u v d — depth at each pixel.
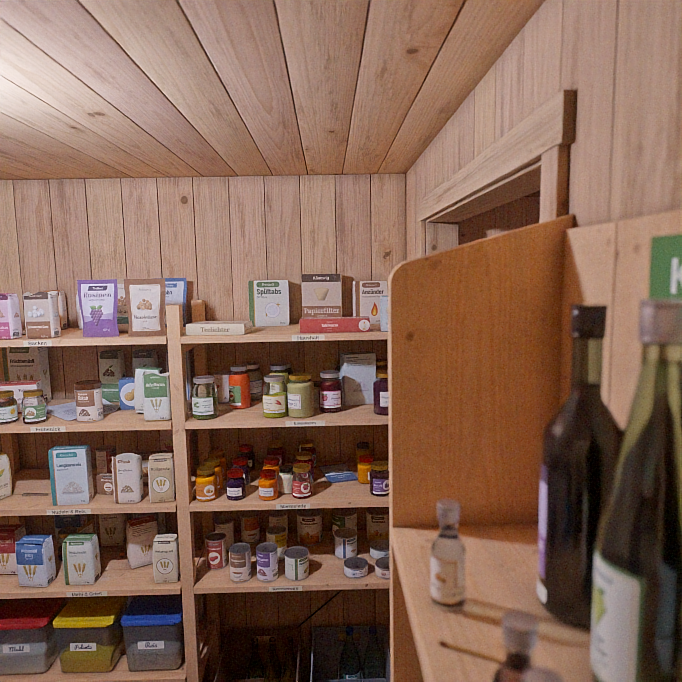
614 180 0.590
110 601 2.032
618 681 0.406
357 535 2.213
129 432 2.202
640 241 0.519
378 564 1.926
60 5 0.753
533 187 1.016
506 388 0.709
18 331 1.801
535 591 0.577
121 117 1.288
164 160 1.777
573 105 0.677
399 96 1.173
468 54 0.952
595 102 0.629
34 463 2.211
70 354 2.160
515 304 0.696
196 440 2.210
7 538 1.949
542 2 0.771
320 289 2.073
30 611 1.980
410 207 2.008
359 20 0.816
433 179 1.574
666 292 0.480
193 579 1.873
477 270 0.690
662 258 0.485
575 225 0.685
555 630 0.514
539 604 0.554
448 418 0.712
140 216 2.101
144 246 2.115
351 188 2.102
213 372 2.178
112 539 2.155
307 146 1.619
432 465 0.719
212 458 1.976
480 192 1.101
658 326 0.383
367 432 2.219
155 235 2.110
